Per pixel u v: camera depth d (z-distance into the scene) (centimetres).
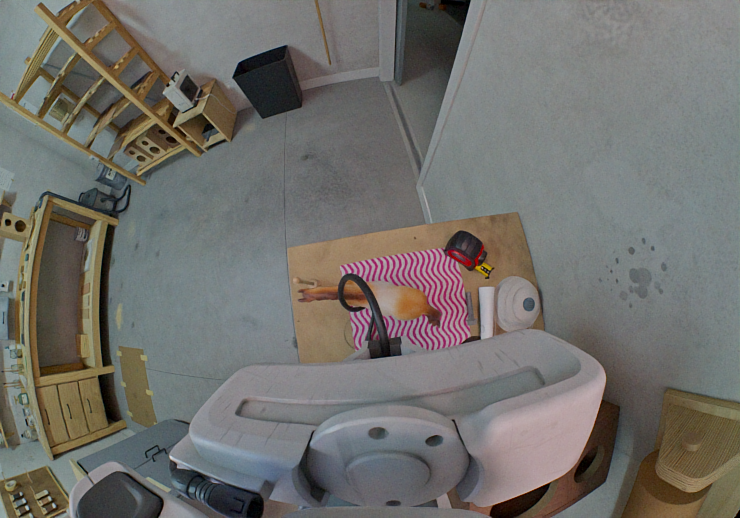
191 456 5.1
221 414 6.8
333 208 127.0
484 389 6.9
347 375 9.9
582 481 11.5
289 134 143.9
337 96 149.5
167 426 86.8
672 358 8.0
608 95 12.8
